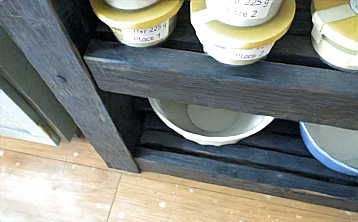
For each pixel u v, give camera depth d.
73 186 0.807
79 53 0.400
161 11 0.353
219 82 0.387
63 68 0.433
